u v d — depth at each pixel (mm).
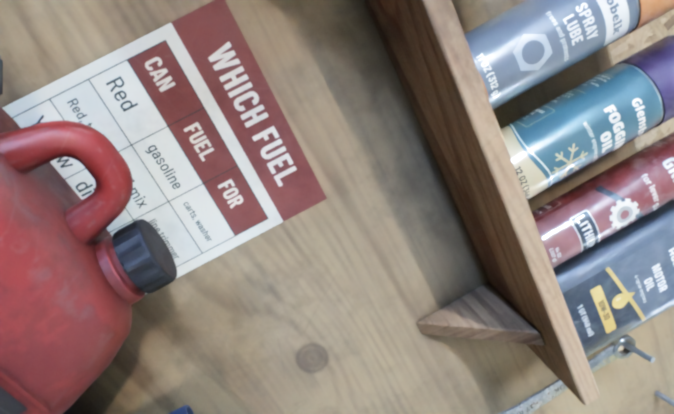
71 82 465
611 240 548
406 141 550
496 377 680
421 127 544
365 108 530
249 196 533
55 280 339
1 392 338
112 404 576
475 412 692
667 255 545
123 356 560
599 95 481
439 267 608
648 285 551
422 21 391
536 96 565
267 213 543
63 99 468
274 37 490
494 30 444
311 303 588
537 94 565
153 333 559
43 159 351
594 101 480
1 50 447
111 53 465
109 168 365
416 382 655
